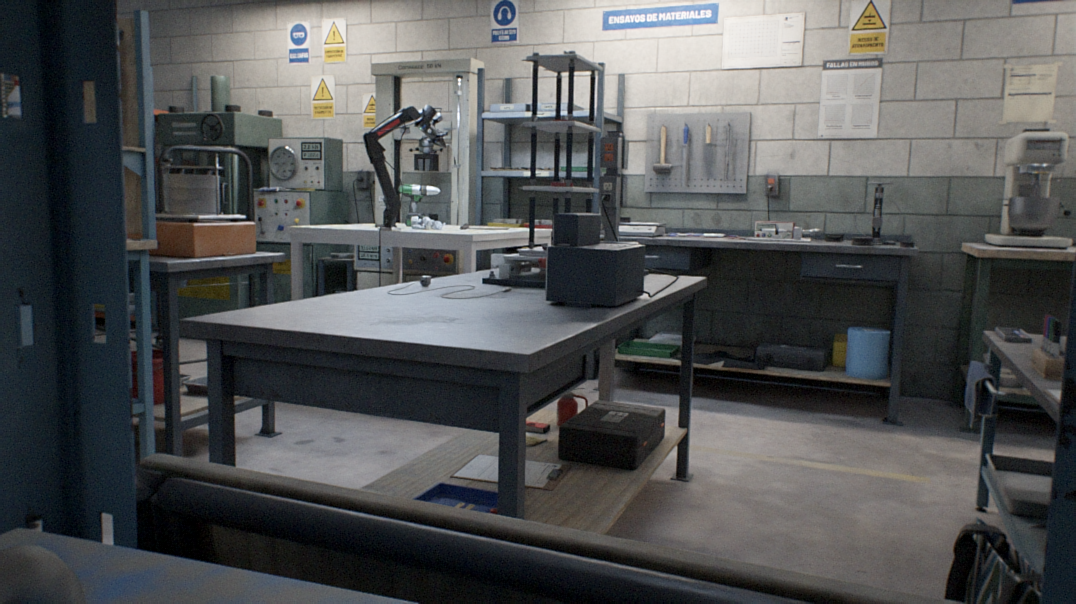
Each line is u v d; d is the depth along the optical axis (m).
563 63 2.549
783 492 2.914
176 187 3.132
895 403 3.861
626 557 0.320
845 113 4.417
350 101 5.615
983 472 2.717
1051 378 1.980
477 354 1.441
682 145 4.755
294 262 4.010
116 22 0.350
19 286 0.357
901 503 2.838
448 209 5.409
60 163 0.370
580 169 4.595
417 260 4.961
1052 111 4.060
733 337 4.774
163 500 0.386
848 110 4.409
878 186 4.024
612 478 2.426
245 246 3.291
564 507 2.187
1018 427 3.883
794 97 4.511
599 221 2.249
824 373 4.047
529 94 5.106
